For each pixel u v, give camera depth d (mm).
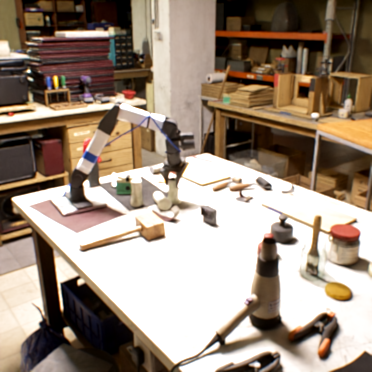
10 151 3104
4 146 4157
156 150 5474
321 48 6405
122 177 1948
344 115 3669
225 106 4288
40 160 3309
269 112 3916
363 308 1193
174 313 1174
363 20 5801
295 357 1020
